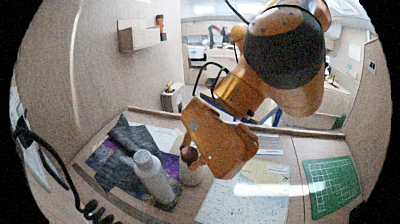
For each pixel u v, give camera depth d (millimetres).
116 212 212
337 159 283
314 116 1521
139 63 699
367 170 121
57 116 273
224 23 2571
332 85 1326
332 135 378
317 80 107
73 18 235
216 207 247
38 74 166
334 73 1875
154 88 893
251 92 211
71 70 312
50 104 239
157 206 249
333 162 280
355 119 291
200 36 3036
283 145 403
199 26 2750
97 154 370
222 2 1991
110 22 423
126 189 276
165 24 855
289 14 85
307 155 345
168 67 1031
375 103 148
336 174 235
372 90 166
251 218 210
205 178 326
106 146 409
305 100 134
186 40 2866
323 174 259
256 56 117
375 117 144
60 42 225
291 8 91
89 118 428
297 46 83
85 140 406
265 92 213
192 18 2578
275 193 255
